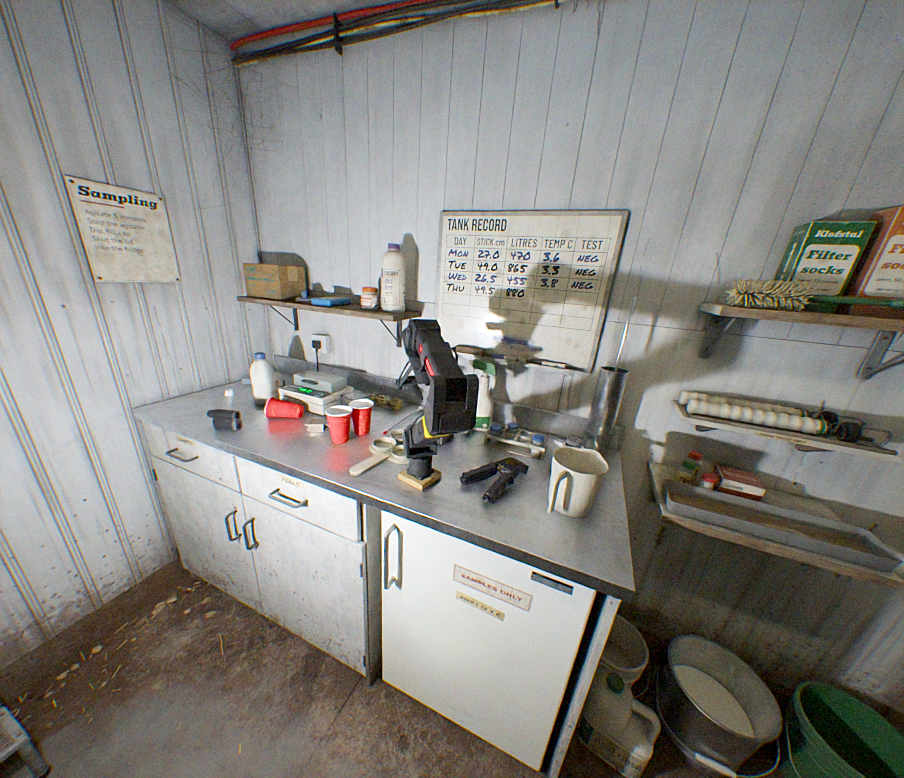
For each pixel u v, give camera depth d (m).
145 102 1.051
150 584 1.359
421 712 1.090
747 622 1.131
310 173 1.275
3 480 0.942
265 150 1.272
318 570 1.017
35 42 0.842
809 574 1.013
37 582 1.049
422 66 1.013
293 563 1.063
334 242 1.325
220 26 1.146
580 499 0.747
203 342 1.355
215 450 1.044
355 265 1.319
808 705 1.053
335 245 1.328
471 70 0.966
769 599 1.080
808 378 0.875
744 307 0.763
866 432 0.862
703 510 0.804
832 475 0.917
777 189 0.793
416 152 1.096
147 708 1.054
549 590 0.732
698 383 0.977
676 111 0.821
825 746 0.885
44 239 0.920
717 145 0.811
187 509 1.250
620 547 0.695
